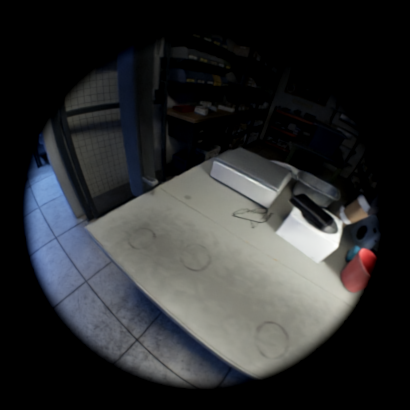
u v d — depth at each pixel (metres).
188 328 0.279
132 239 0.398
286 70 3.188
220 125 2.564
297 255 0.443
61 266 1.142
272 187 0.517
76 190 1.260
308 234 0.420
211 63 1.555
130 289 1.143
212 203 0.552
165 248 0.395
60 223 1.429
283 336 0.285
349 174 3.527
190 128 1.647
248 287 0.355
